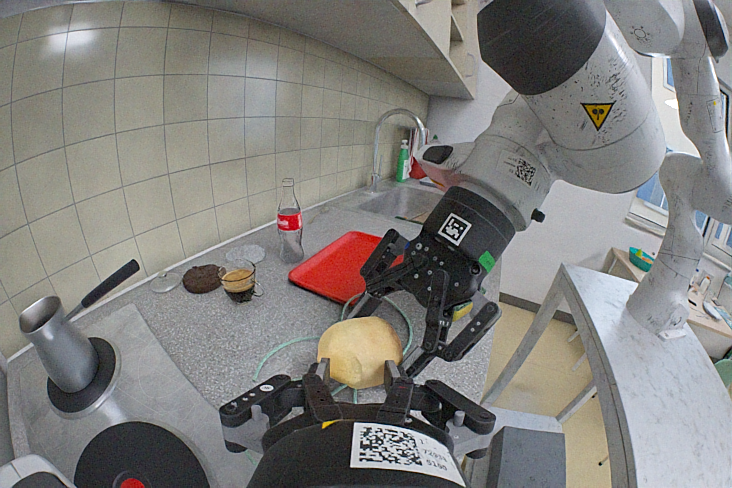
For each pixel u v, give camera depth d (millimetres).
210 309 370
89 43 158
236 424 90
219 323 346
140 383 213
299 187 769
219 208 539
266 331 347
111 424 145
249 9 362
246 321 360
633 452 116
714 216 158
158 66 295
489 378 1223
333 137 838
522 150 172
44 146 163
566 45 75
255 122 549
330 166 876
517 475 500
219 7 323
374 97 983
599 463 578
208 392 239
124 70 242
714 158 128
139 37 232
